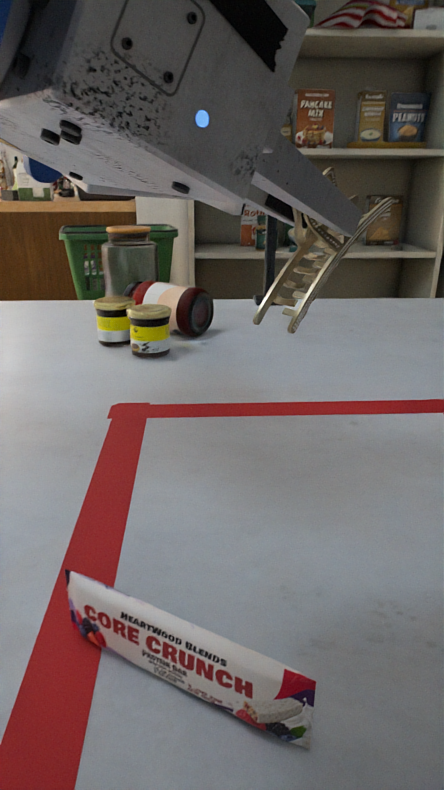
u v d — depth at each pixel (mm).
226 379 717
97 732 258
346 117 2011
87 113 132
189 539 397
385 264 2223
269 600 340
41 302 1166
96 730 259
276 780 238
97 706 271
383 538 399
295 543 393
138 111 138
